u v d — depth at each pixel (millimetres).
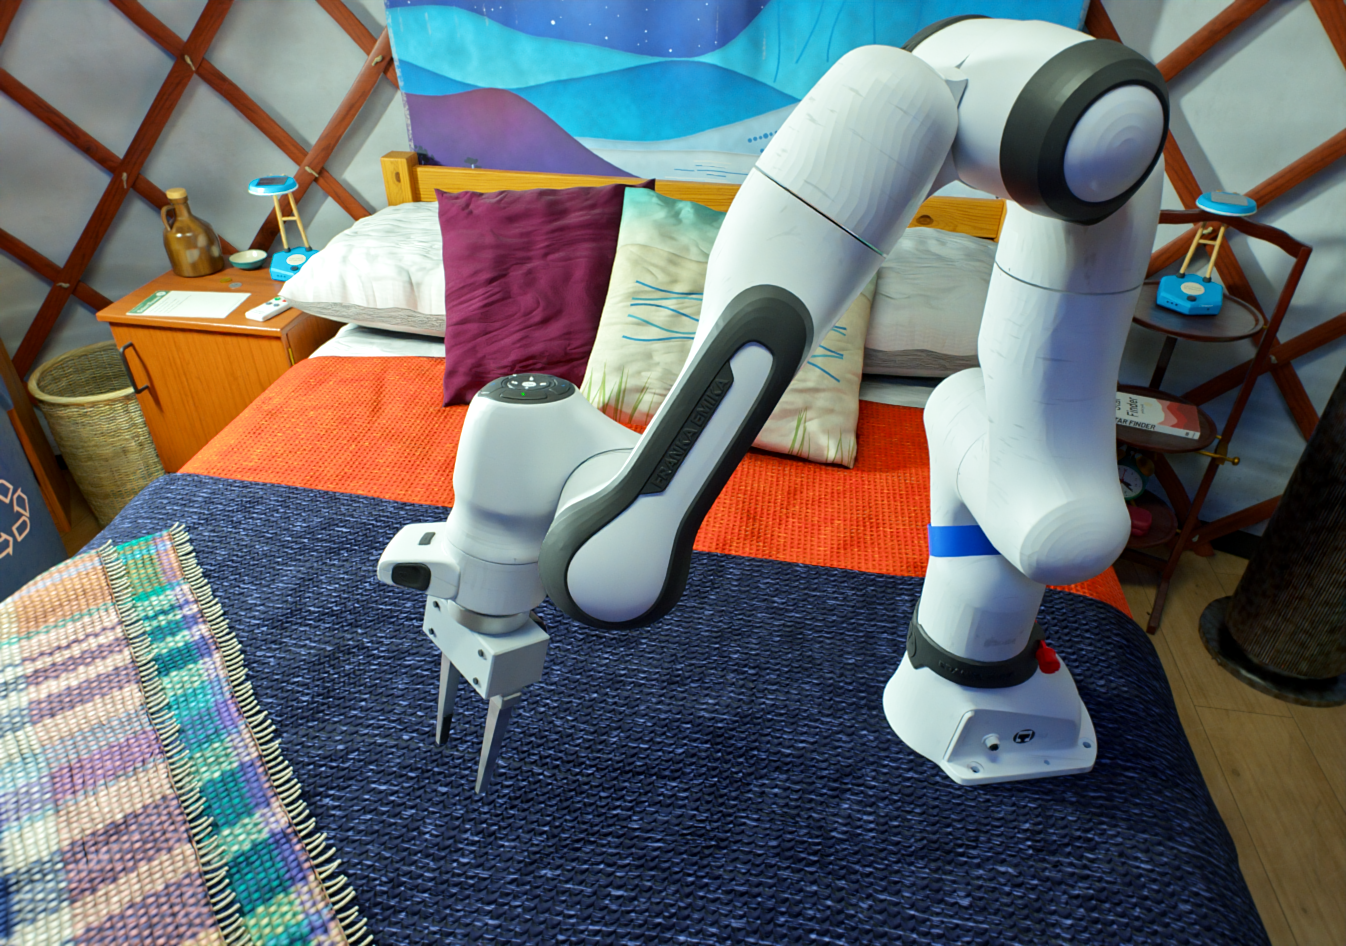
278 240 2237
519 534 646
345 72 2047
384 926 769
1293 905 1437
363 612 1094
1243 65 1703
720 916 780
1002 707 876
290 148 2088
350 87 2067
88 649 1020
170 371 1881
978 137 554
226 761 899
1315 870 1488
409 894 793
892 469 1399
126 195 2071
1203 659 1890
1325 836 1542
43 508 1763
